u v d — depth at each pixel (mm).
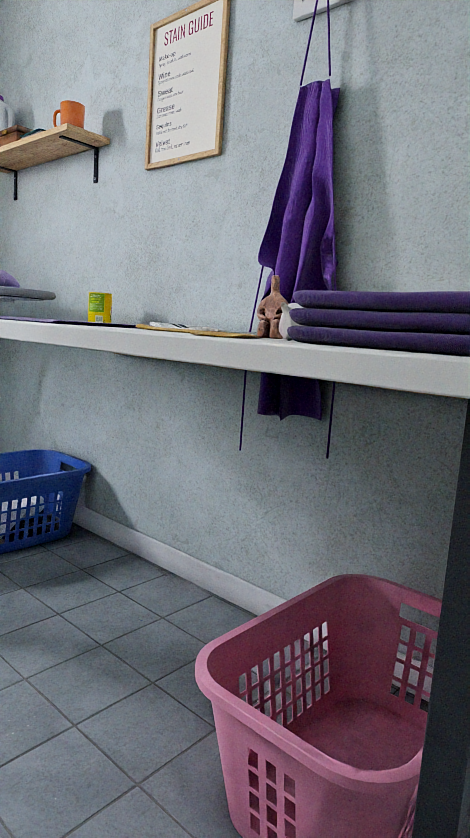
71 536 2089
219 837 894
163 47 1713
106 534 2083
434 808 513
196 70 1626
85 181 2042
